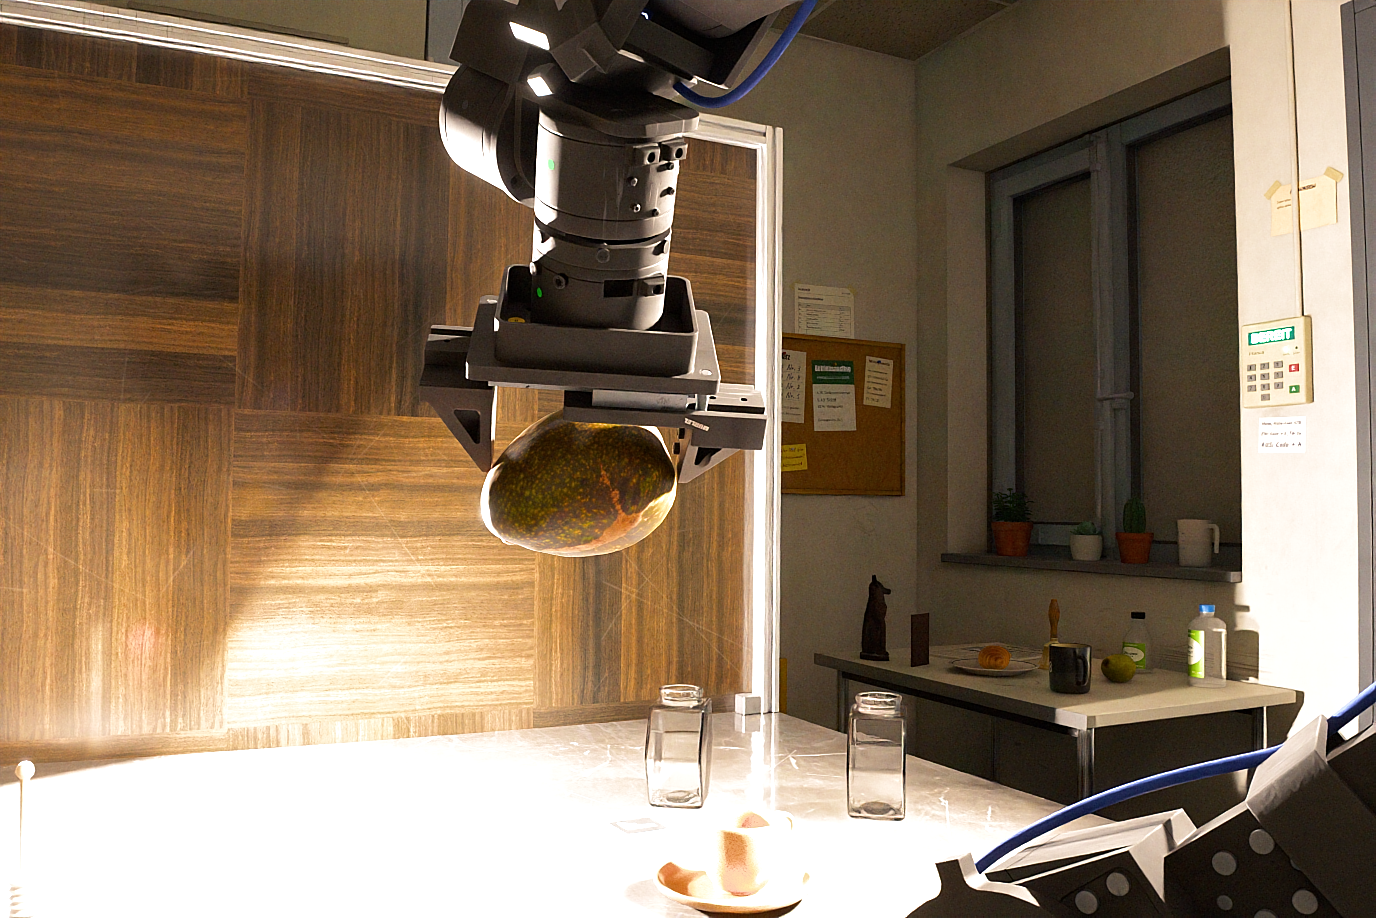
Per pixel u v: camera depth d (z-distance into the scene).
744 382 1.621
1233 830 0.260
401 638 1.380
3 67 1.197
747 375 1.623
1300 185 2.184
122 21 1.235
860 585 3.235
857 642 3.223
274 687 1.309
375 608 1.367
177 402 1.271
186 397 1.276
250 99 1.320
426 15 1.850
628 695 1.518
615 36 0.382
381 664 1.368
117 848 0.905
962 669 2.363
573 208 0.416
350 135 1.373
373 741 1.355
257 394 1.313
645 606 1.535
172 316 1.272
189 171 1.285
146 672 1.245
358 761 1.246
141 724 1.240
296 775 1.174
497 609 1.438
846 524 3.221
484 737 1.392
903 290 3.345
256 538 1.306
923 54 3.323
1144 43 2.567
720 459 0.490
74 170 1.228
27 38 1.209
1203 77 2.536
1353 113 2.070
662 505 0.501
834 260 3.238
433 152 1.421
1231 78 2.342
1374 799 0.241
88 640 1.219
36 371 1.205
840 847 0.950
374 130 1.387
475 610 1.425
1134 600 2.557
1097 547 2.755
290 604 1.321
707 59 0.432
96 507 1.228
